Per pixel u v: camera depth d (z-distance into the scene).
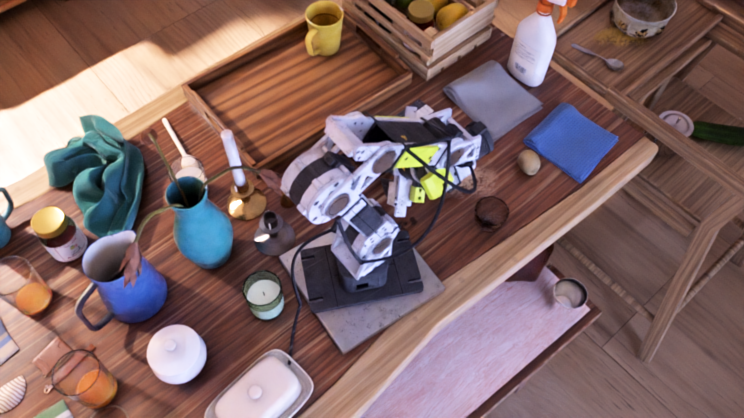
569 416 1.817
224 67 1.437
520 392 1.851
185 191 1.090
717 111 1.683
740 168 1.591
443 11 1.470
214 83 1.439
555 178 1.324
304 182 0.827
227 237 1.149
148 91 2.418
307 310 1.173
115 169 1.265
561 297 1.506
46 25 2.592
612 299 2.000
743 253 1.995
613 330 1.948
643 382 1.868
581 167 1.330
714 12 1.590
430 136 0.956
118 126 1.386
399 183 1.168
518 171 1.332
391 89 1.414
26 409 1.080
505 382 1.408
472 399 1.389
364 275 1.110
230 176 1.322
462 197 1.299
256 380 1.049
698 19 1.582
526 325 1.475
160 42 2.548
